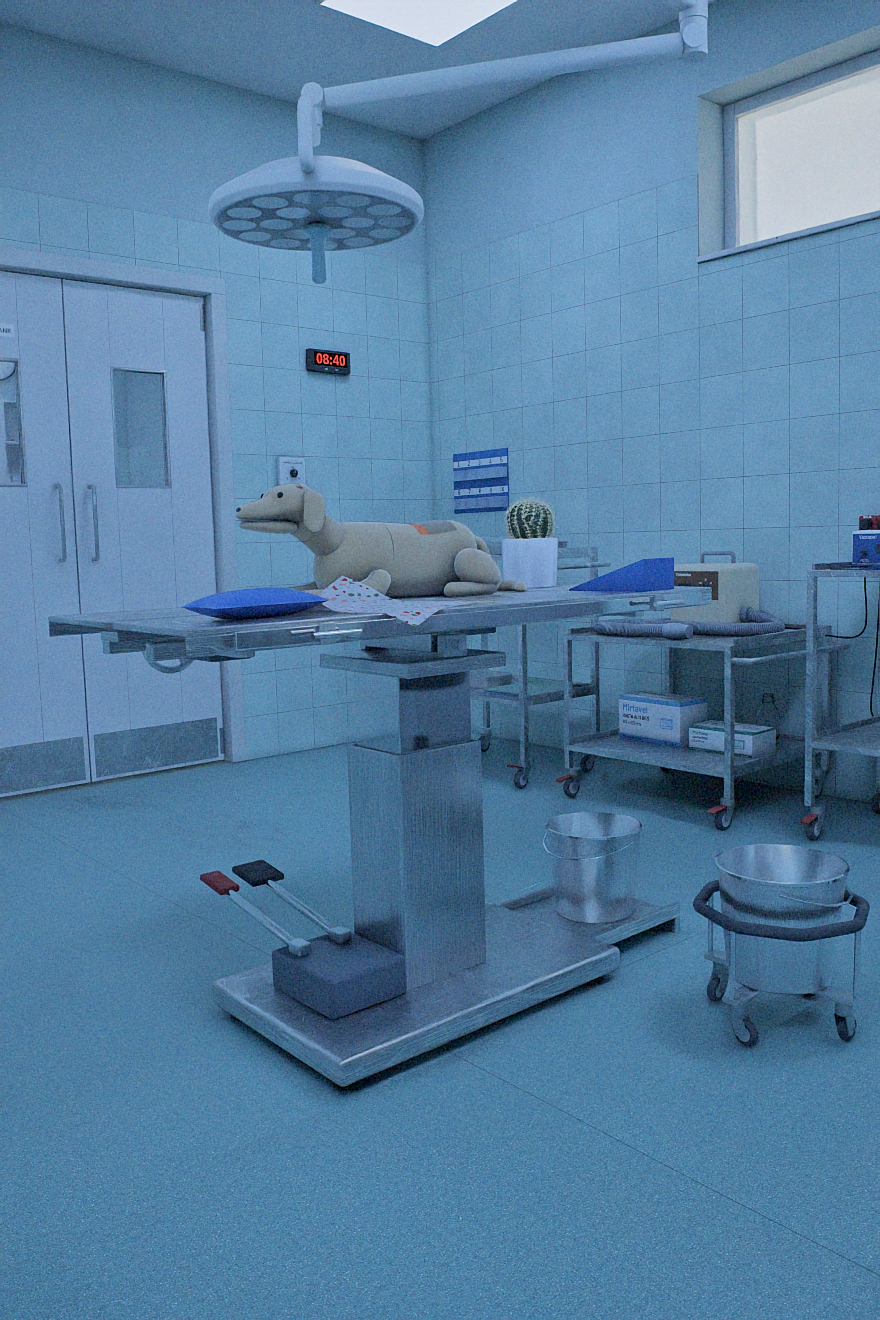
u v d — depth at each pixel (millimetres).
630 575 2242
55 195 4101
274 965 2126
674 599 2238
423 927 2122
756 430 3963
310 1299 1337
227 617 1693
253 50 4238
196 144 4475
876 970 2306
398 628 1756
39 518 4187
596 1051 1985
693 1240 1430
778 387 3875
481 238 5013
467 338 5140
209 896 2942
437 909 2144
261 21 3999
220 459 4638
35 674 4216
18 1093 1875
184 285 4472
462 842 2178
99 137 4198
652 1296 1324
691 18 2622
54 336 4177
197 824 3720
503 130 4836
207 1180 1603
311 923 2711
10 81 3956
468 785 2179
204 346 4610
